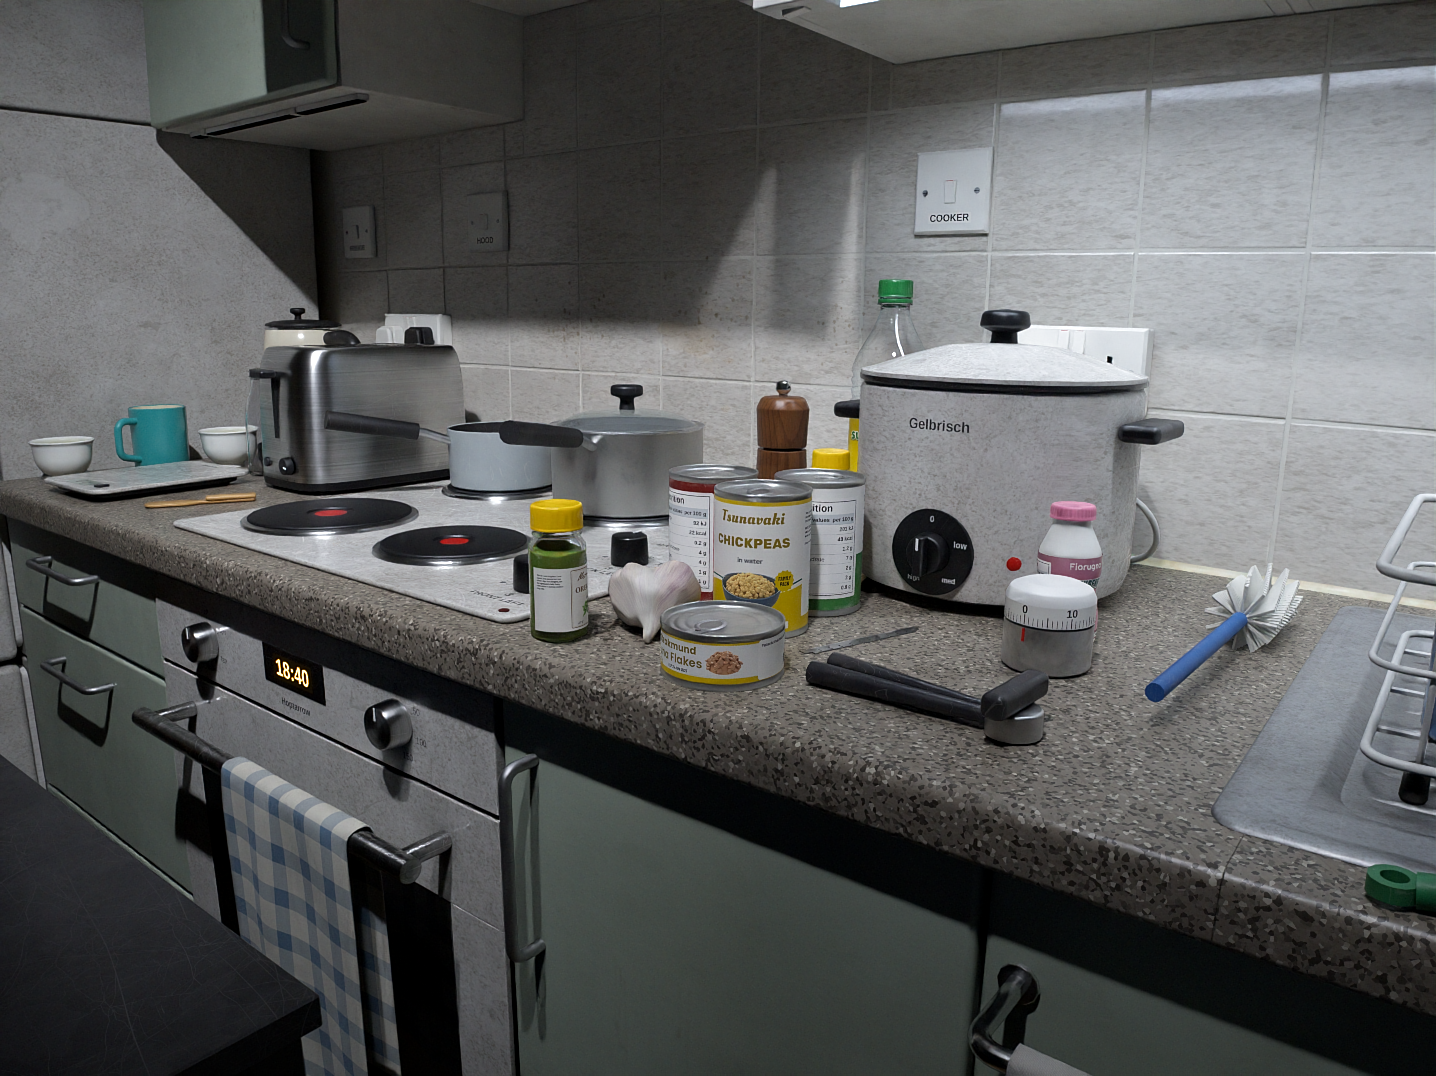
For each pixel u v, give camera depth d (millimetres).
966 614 850
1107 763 568
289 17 1251
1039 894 536
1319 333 903
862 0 852
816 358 1233
